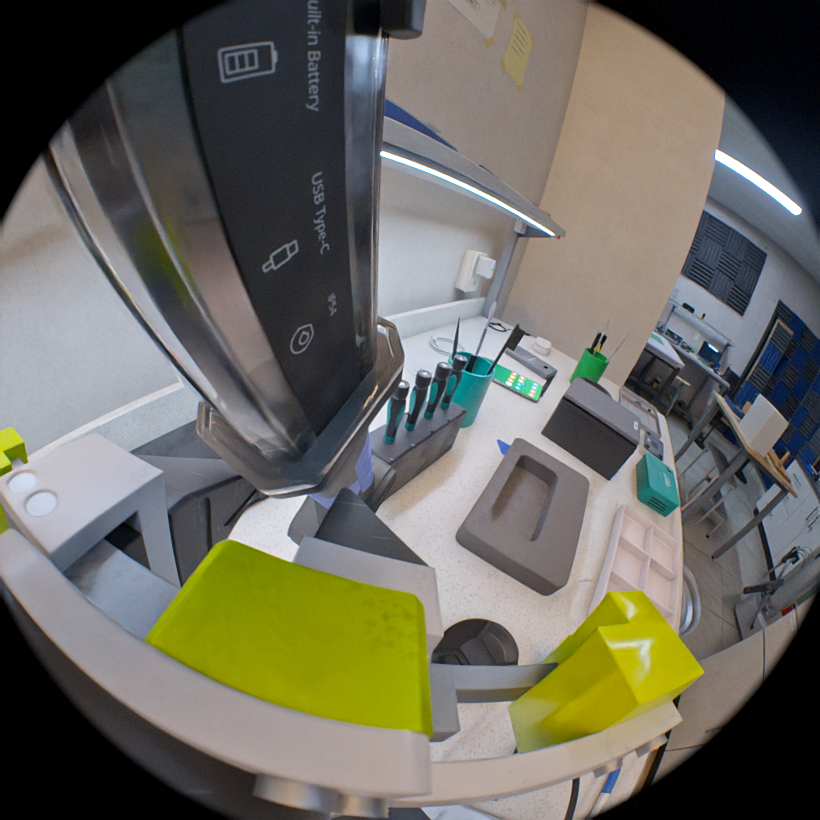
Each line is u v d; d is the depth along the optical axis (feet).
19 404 0.435
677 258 2.248
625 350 3.125
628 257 2.652
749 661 0.961
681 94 1.071
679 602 0.789
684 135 1.409
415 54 0.817
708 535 4.267
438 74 0.992
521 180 2.367
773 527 3.872
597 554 0.990
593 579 0.894
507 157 1.964
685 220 1.975
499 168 1.984
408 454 0.963
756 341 6.163
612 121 1.895
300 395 0.184
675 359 5.052
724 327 7.077
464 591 0.821
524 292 3.709
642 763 0.263
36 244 0.311
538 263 3.416
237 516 0.263
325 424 0.245
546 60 1.341
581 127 2.177
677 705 1.532
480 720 0.494
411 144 0.602
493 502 1.009
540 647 0.682
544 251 3.295
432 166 0.722
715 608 2.838
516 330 1.184
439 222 1.869
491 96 1.350
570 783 0.284
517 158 2.080
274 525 0.866
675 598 0.751
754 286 5.452
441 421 1.104
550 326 3.673
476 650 0.646
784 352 5.221
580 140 2.285
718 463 4.118
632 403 2.241
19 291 0.320
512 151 1.959
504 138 1.769
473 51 0.960
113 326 0.706
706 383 8.327
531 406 1.784
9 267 0.250
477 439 1.425
